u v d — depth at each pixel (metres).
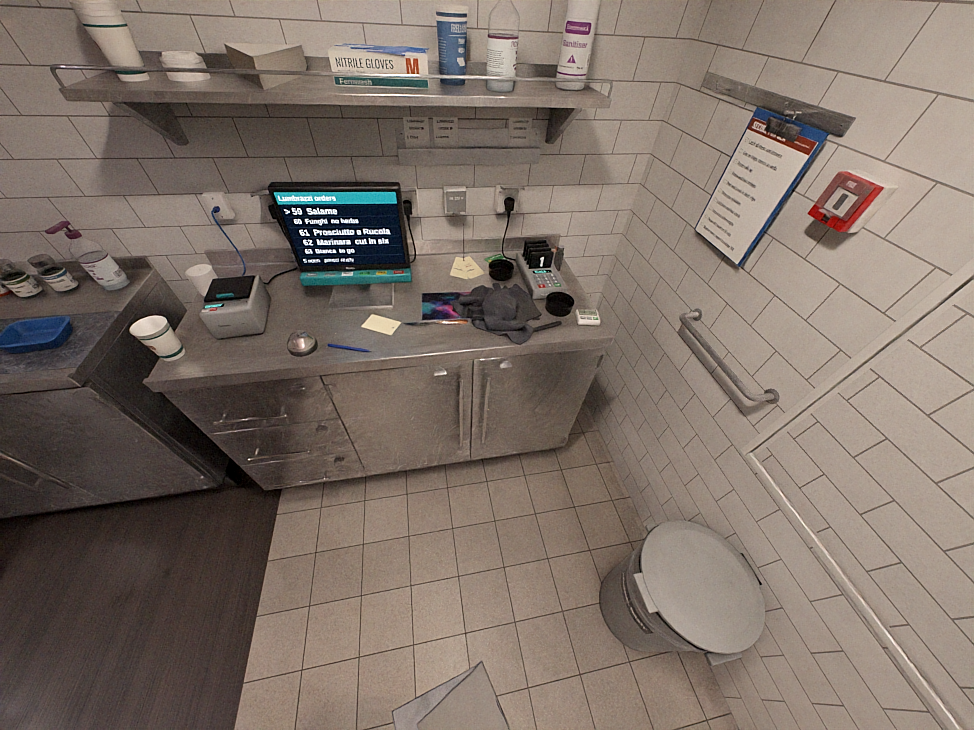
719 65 1.006
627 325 1.604
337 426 1.278
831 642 0.878
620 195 1.432
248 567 1.461
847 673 0.849
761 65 0.891
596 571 1.514
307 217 1.018
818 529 0.876
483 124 1.159
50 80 0.910
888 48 0.659
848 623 0.835
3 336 0.989
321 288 1.269
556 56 1.062
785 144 0.830
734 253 0.994
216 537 1.531
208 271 1.169
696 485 1.282
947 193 0.606
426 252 1.446
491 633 1.353
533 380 1.288
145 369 1.209
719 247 1.040
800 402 0.884
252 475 1.420
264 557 1.488
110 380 1.072
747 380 1.029
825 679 0.902
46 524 1.533
